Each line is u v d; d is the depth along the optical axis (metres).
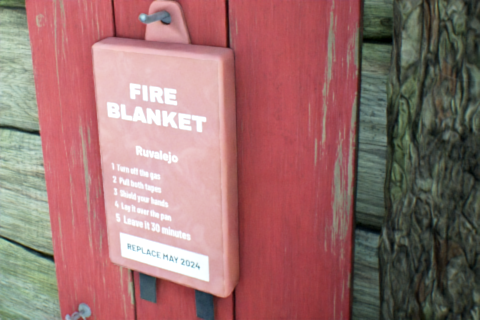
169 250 0.783
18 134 0.972
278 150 0.717
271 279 0.769
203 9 0.717
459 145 0.433
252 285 0.786
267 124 0.716
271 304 0.779
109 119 0.774
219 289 0.760
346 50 0.647
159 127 0.739
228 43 0.720
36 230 0.994
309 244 0.730
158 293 0.870
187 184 0.741
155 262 0.800
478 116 0.421
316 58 0.666
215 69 0.681
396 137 0.502
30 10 0.848
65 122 0.871
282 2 0.668
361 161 0.694
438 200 0.454
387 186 0.519
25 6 0.916
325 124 0.680
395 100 0.498
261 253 0.767
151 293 0.852
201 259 0.761
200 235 0.752
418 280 0.491
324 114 0.678
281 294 0.768
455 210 0.445
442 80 0.434
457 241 0.449
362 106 0.678
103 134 0.786
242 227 0.770
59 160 0.897
